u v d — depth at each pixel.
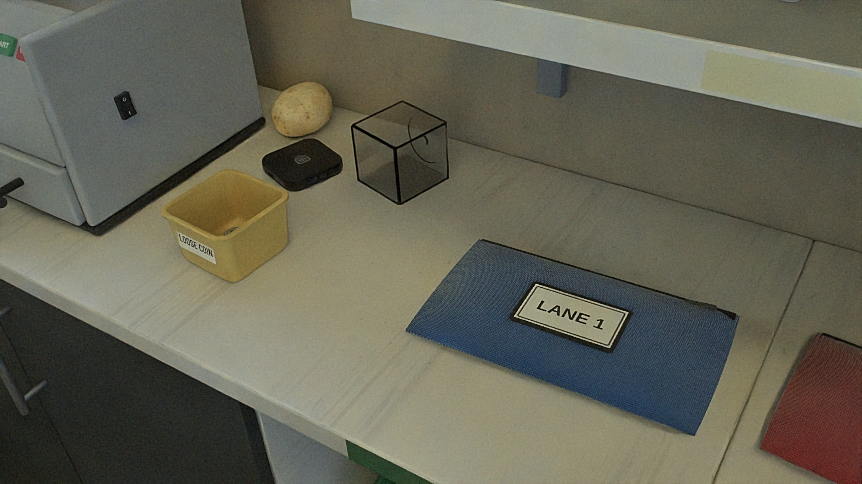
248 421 0.797
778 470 0.627
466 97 0.995
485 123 1.001
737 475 0.625
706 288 0.794
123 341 0.812
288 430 0.861
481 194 0.938
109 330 0.815
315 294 0.814
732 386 0.695
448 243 0.869
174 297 0.820
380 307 0.794
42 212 0.950
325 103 1.042
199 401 0.817
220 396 0.784
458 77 0.985
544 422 0.674
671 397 0.662
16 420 1.221
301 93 1.030
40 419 1.151
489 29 0.566
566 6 0.546
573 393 0.697
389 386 0.713
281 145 1.045
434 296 0.780
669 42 0.501
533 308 0.743
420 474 0.641
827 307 0.765
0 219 0.943
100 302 0.819
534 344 0.712
